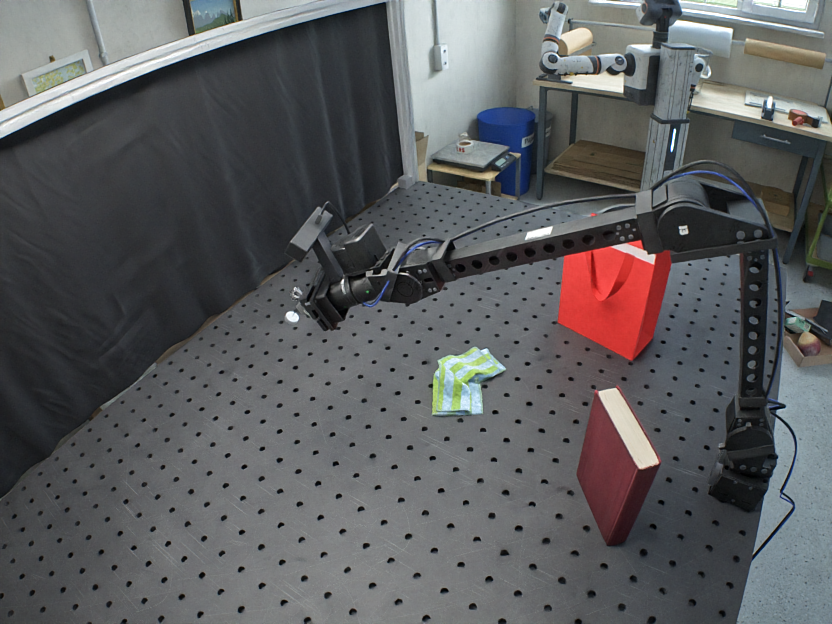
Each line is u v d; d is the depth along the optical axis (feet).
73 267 3.068
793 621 4.264
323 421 3.338
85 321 3.255
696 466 2.808
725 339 3.614
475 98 11.335
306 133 4.609
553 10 7.207
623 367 3.499
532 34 11.775
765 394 2.174
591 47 10.320
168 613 2.320
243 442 3.235
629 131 11.863
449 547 2.590
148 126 3.269
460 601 2.351
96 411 4.014
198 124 3.603
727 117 8.345
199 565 2.552
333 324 2.798
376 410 3.383
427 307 4.201
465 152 10.216
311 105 4.519
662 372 3.425
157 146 3.381
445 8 9.308
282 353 3.895
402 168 6.135
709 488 2.663
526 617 2.255
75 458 3.160
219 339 4.085
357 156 5.354
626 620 2.176
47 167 2.717
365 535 2.677
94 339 3.354
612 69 7.259
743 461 2.402
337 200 5.222
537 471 2.915
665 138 7.381
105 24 4.446
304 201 4.827
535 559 2.491
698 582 2.264
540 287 4.296
